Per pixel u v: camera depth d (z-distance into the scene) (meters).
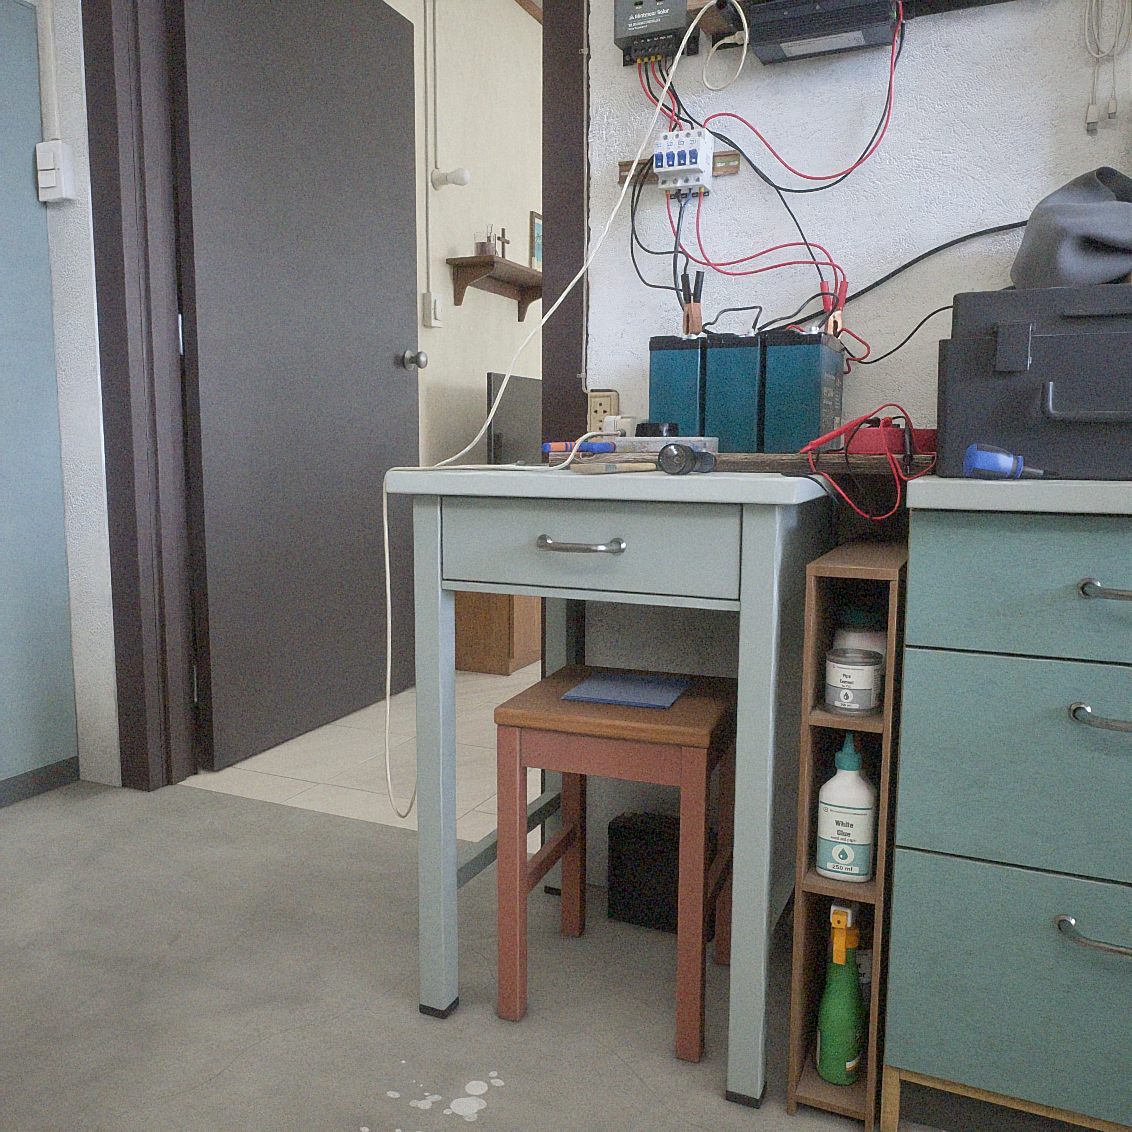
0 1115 1.151
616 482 1.128
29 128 2.094
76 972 1.463
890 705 1.056
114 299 2.101
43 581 2.184
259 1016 1.352
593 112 1.608
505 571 1.233
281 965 1.485
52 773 2.232
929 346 1.435
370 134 2.800
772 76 1.486
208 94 2.210
